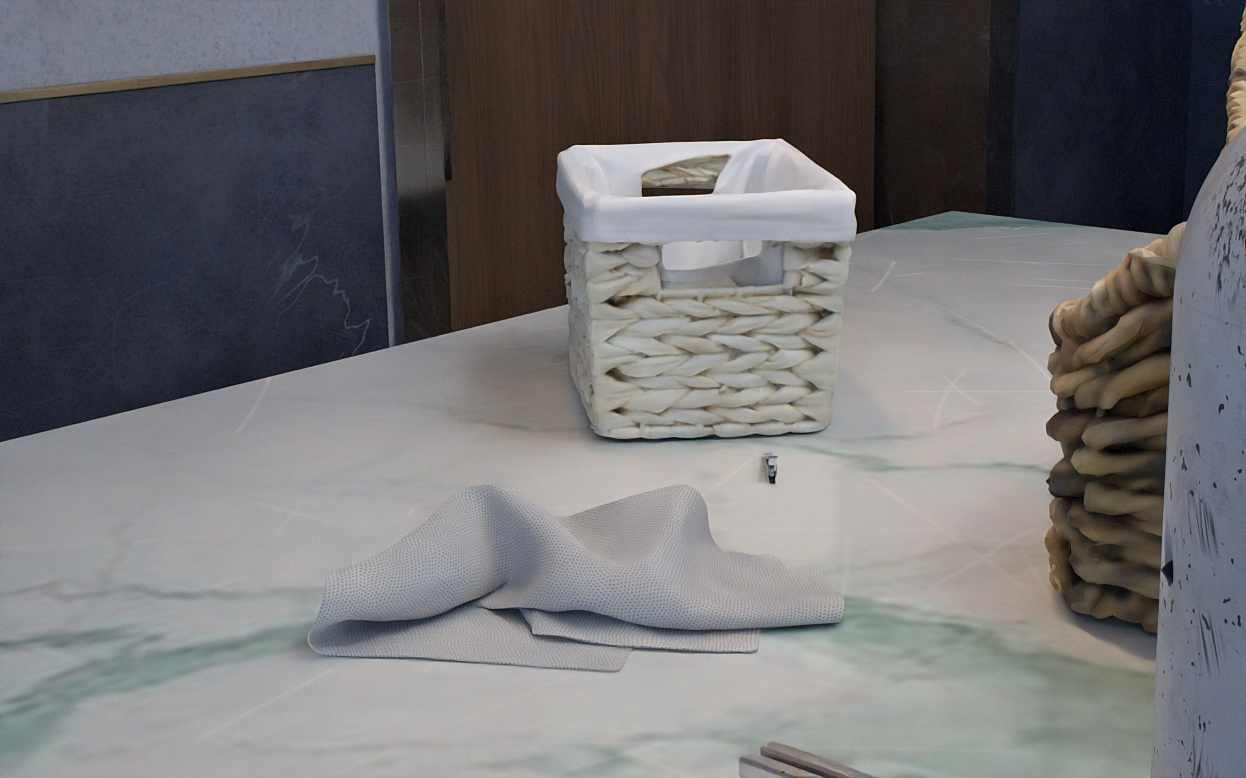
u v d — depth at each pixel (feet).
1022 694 2.587
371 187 5.687
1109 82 8.563
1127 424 2.691
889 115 8.227
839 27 7.967
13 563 3.178
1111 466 2.715
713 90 7.471
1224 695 1.283
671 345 3.724
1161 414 2.661
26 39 4.877
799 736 2.477
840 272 3.696
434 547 2.863
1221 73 8.961
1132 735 2.458
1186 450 1.309
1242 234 1.264
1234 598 1.263
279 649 2.797
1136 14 8.640
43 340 4.994
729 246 4.295
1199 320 1.287
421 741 2.489
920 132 8.136
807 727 2.503
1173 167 9.090
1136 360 2.685
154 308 5.219
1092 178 8.584
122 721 2.569
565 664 2.709
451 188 6.592
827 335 3.730
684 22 7.296
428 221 5.847
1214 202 1.312
